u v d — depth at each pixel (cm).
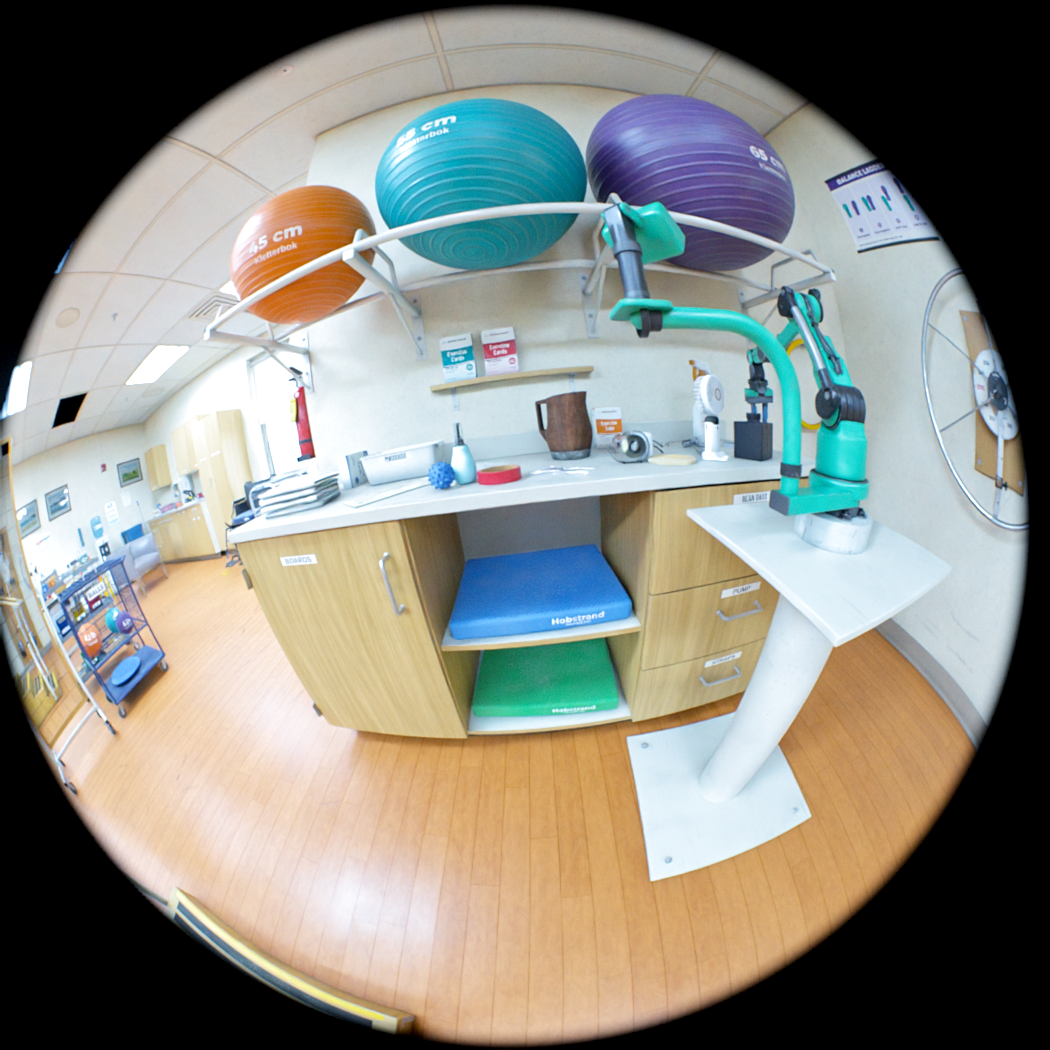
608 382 99.4
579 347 95.8
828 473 29.7
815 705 67.3
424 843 57.3
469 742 94.1
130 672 81.2
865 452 24.5
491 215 43.5
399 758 87.5
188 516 309.1
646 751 78.4
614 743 85.6
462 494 60.1
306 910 25.5
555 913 35.0
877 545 26.7
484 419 105.1
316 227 41.9
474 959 21.6
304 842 49.3
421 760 87.0
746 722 46.1
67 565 124.6
